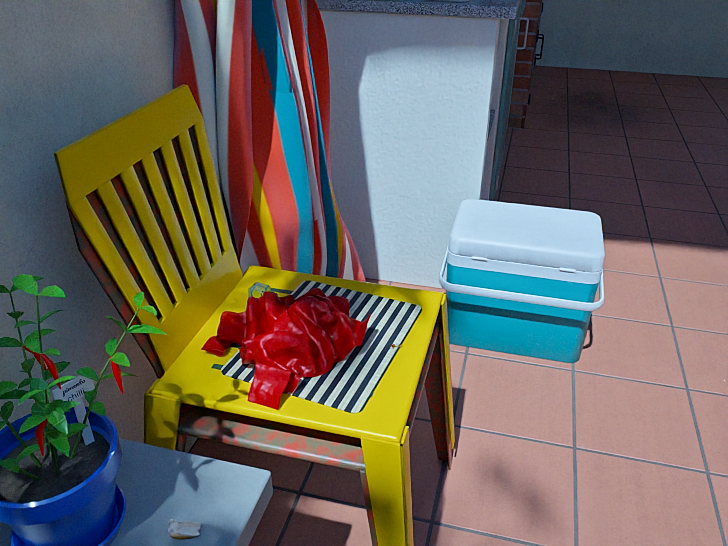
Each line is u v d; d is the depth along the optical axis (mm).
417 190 2021
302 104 1454
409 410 976
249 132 1338
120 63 1100
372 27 1808
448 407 1391
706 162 3176
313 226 1567
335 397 986
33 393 613
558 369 1822
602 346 1912
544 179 2986
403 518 970
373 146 1986
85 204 890
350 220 2138
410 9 1748
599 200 2791
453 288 1738
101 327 1149
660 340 1938
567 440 1589
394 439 920
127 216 971
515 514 1403
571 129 3593
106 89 1073
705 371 1815
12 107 884
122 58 1103
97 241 908
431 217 2056
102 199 928
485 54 1766
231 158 1349
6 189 893
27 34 892
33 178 940
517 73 3445
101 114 1069
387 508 970
